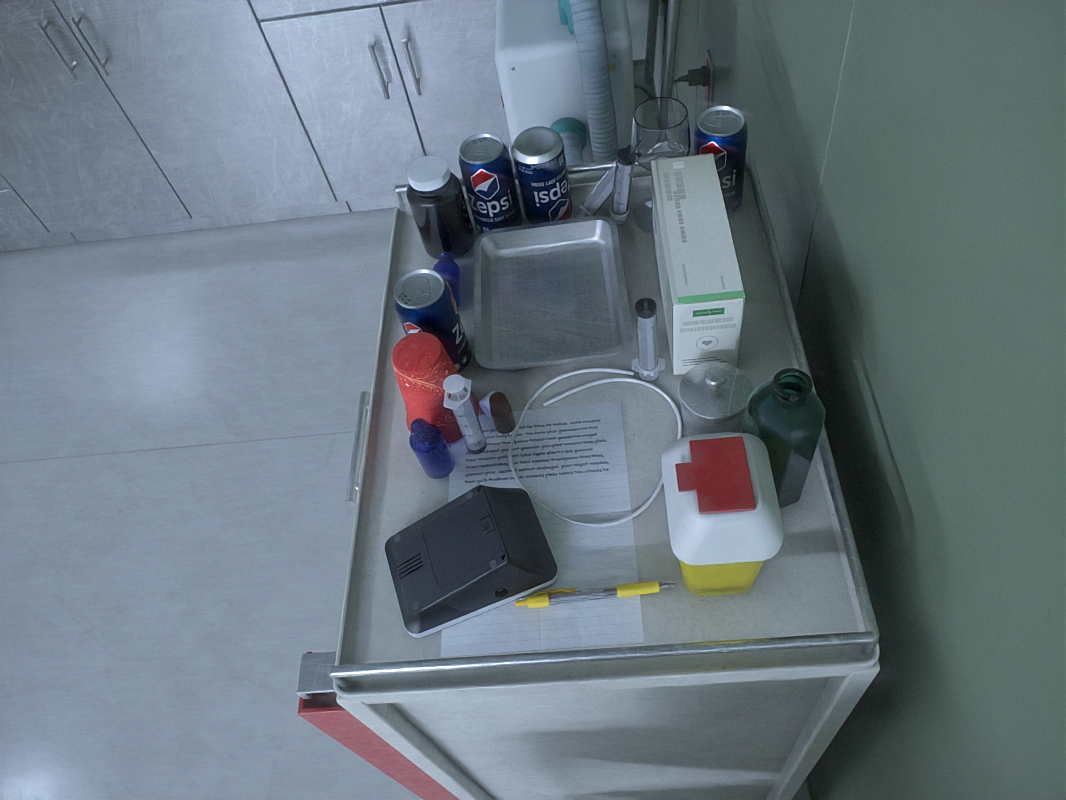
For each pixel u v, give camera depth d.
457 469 0.820
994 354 0.532
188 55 2.014
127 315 2.384
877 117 0.712
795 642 0.632
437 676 0.701
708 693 0.773
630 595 0.715
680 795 1.221
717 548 0.606
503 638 0.713
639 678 0.668
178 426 2.117
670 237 0.816
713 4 1.571
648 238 0.977
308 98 2.120
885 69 0.682
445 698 0.700
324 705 0.793
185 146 2.232
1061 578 0.474
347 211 2.526
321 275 2.382
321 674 0.736
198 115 2.153
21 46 1.984
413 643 0.721
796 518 0.745
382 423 0.865
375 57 1.984
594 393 0.854
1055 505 0.473
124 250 2.558
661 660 0.685
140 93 2.096
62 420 2.178
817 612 0.693
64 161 2.263
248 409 2.122
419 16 1.946
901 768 0.817
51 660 1.779
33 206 2.390
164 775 1.607
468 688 0.680
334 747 1.598
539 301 0.938
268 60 2.030
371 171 2.317
